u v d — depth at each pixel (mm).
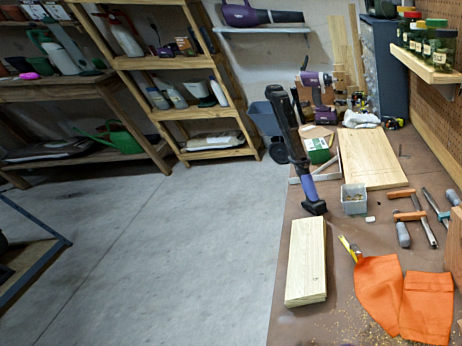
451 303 588
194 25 2058
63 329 1467
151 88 2330
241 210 2287
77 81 1999
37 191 2414
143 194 2423
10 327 1468
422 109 1165
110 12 1992
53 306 1569
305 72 1192
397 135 1279
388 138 1250
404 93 1336
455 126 861
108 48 2227
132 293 1648
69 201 2317
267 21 2319
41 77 2017
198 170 2763
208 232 2073
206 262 1848
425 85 1066
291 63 2700
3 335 1434
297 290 560
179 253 1903
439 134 1019
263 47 2553
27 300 1594
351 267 660
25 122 2476
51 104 2437
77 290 1654
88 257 1853
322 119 1330
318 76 1197
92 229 2064
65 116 2522
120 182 2558
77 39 2200
